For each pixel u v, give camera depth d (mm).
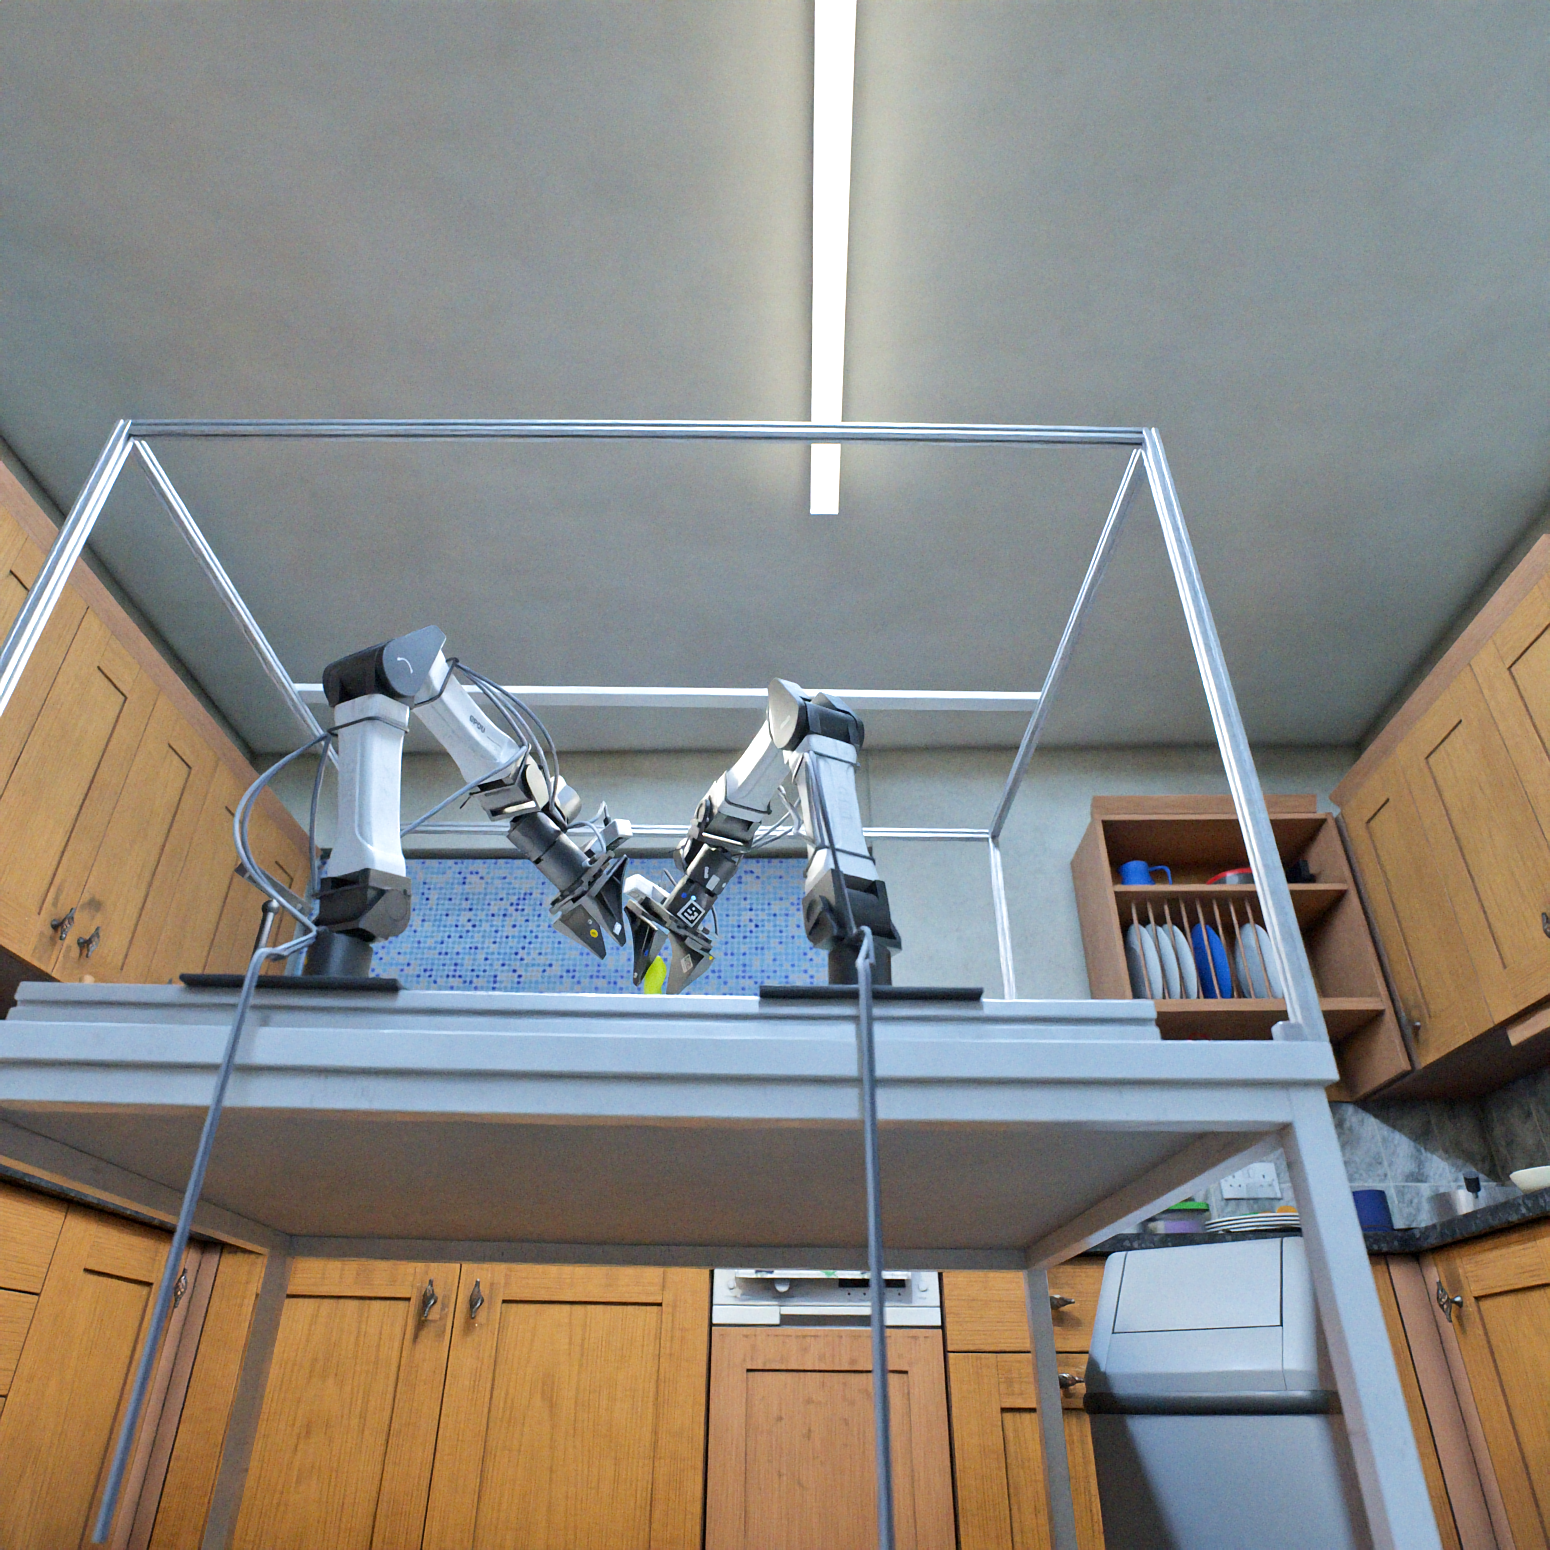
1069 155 1788
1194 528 2534
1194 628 1148
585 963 3077
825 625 2867
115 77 1694
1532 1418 1693
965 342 2108
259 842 2903
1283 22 1606
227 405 2259
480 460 2387
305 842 3153
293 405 2259
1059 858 3150
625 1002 920
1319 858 2897
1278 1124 870
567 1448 1901
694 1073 876
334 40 1647
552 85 1704
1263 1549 1390
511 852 3274
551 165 1816
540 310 2059
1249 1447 1449
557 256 1962
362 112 1741
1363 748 3282
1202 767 3300
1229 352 2114
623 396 2233
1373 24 1605
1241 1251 1696
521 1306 2031
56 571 1175
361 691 1135
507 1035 892
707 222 1902
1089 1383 1614
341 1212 1524
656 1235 1651
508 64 1677
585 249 1949
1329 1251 810
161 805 2459
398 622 2878
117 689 2298
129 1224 1864
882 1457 680
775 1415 1923
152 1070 884
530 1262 1725
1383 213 1861
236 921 2776
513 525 2561
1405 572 2649
